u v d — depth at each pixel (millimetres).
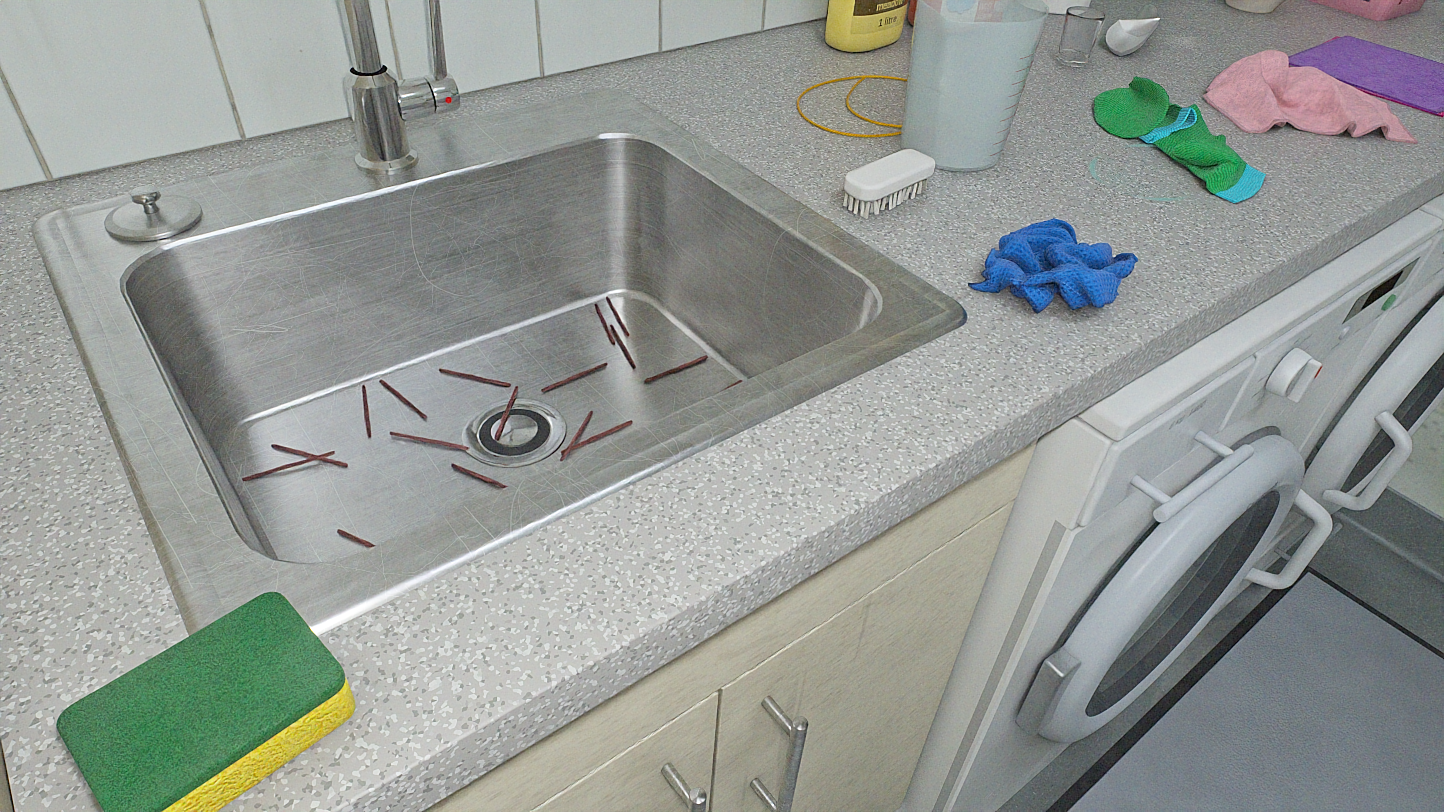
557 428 817
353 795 388
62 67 726
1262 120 988
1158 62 1133
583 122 903
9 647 432
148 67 761
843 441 574
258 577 468
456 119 898
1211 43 1199
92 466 523
